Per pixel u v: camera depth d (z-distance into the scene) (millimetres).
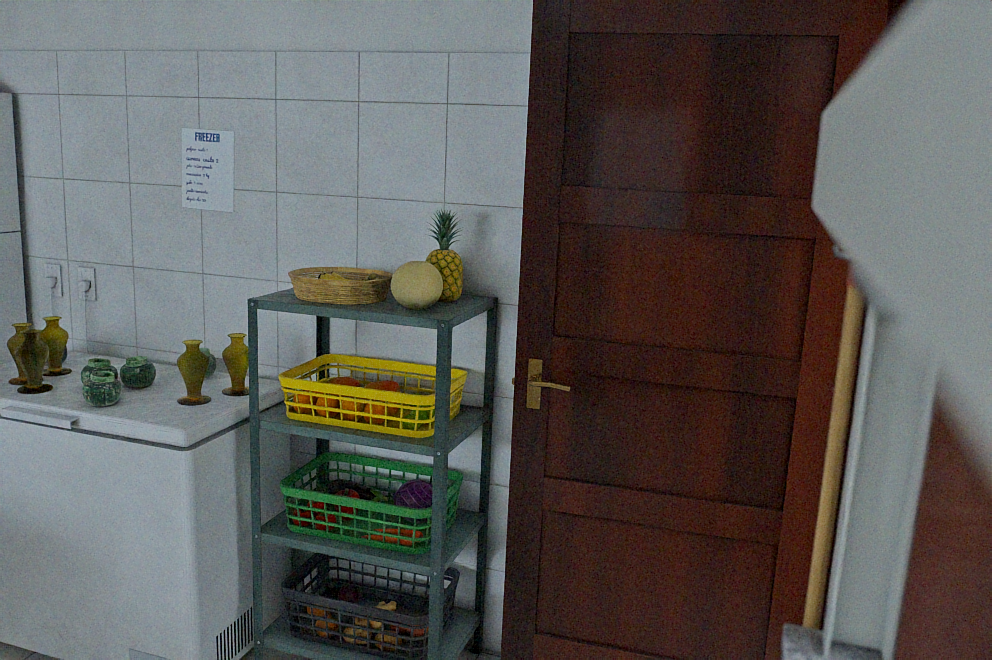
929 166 272
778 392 2300
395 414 2570
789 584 2390
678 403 2396
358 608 2556
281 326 2914
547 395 2484
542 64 2311
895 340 1110
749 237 2260
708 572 2464
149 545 2449
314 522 2559
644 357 2384
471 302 2538
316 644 2637
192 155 2899
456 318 2321
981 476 1051
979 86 213
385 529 2596
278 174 2811
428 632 2454
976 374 186
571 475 2525
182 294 3018
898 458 1135
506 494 2766
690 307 2337
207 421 2422
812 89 2150
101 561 2520
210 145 2870
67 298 3185
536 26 2296
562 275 2419
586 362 2433
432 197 2658
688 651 2526
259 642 2655
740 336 2314
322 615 2758
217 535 2519
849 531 1173
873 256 396
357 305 2411
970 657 1095
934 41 287
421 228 2689
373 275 2522
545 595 2622
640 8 2215
